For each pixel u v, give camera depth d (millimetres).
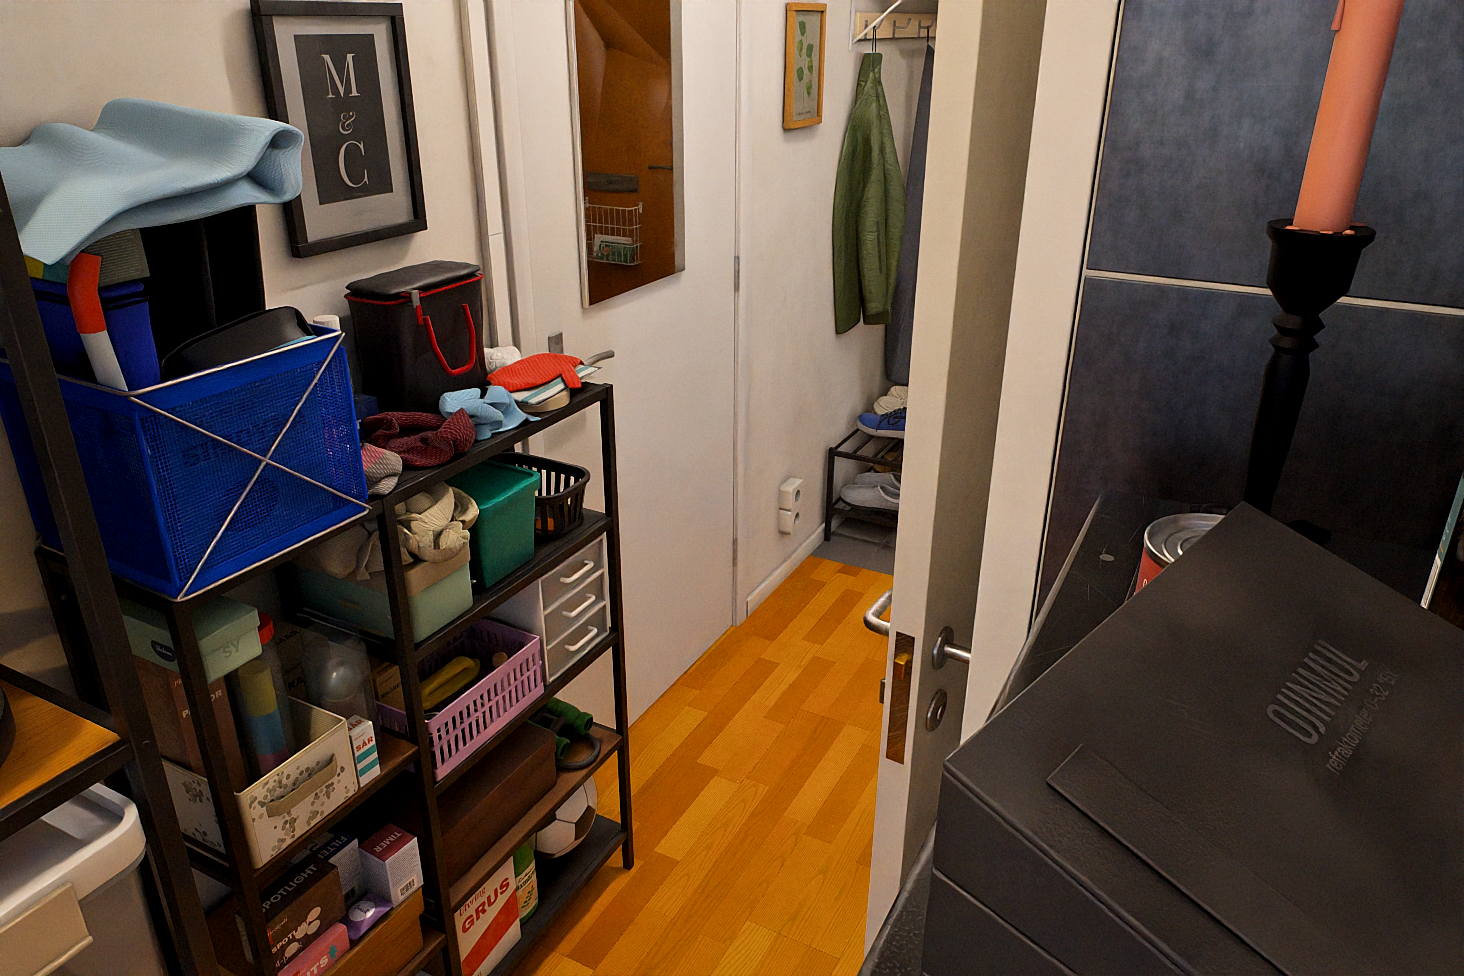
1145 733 280
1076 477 678
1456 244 537
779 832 2301
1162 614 325
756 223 2693
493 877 1777
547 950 2006
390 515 1359
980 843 255
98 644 904
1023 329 658
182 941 1051
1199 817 260
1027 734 269
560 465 1848
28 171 953
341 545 1402
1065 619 459
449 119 1667
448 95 1655
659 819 2336
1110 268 621
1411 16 513
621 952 2003
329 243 1476
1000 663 754
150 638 1194
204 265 1149
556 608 1887
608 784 2442
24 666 1235
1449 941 246
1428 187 534
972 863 259
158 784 976
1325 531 518
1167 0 559
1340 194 435
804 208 2938
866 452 3850
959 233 932
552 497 1718
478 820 1714
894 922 304
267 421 1151
